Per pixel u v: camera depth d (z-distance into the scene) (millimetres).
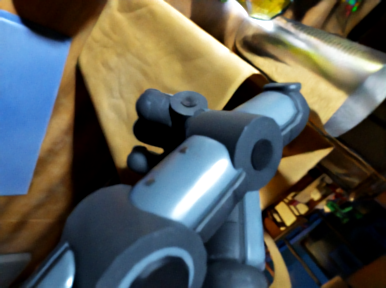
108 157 484
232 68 139
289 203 4017
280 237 5025
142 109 93
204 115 61
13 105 324
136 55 220
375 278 3840
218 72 145
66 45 305
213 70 149
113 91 235
